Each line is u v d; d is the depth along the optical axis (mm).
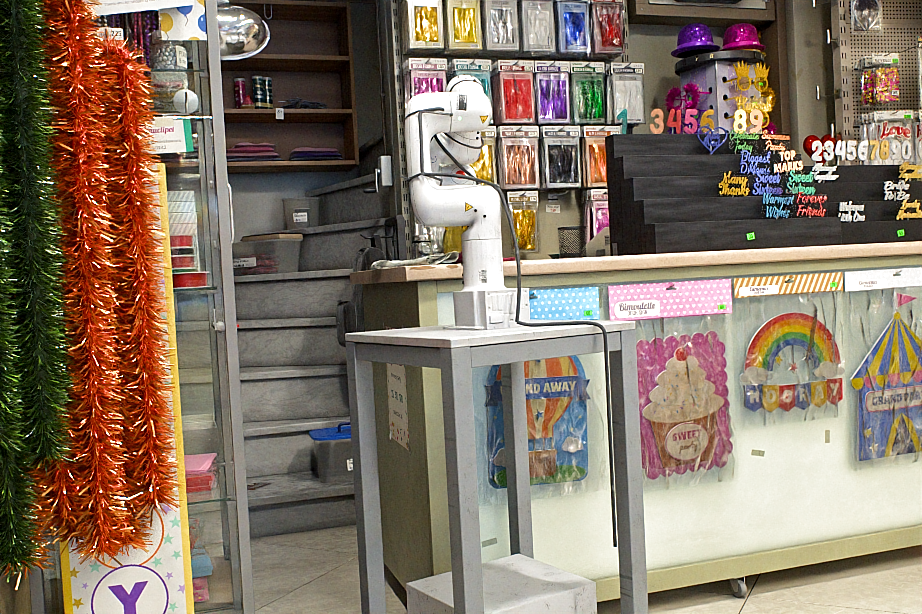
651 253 2327
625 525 1759
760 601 2315
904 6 3591
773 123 3945
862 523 2468
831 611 2223
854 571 2497
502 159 3484
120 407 1449
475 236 1763
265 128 4412
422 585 1833
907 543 2493
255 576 2736
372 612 1850
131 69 1470
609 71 3611
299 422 3555
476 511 1551
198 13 1561
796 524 2403
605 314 2222
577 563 2211
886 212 2595
